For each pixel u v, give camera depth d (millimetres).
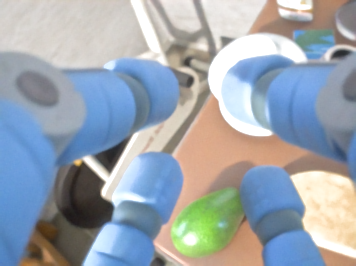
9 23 886
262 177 119
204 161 362
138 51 1408
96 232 1184
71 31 1090
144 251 96
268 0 461
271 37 308
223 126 376
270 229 103
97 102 62
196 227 265
